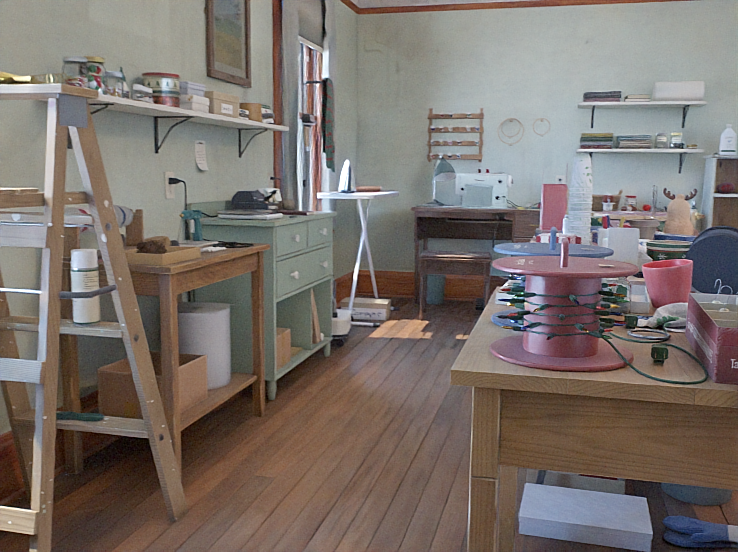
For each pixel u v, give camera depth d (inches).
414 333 185.11
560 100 219.84
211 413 122.39
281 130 154.74
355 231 239.93
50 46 93.96
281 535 81.64
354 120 232.82
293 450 106.56
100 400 98.99
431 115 228.82
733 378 41.23
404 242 237.23
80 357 102.83
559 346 45.59
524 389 42.90
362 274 241.18
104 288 71.24
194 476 97.12
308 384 139.70
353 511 87.61
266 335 128.18
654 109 213.89
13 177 88.65
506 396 44.94
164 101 110.96
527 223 208.11
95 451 104.92
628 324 55.82
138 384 77.76
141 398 78.41
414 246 236.61
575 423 44.14
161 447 81.45
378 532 82.57
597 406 43.69
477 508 46.02
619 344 50.80
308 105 200.15
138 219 106.40
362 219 194.82
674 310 57.65
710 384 41.29
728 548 79.89
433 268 198.21
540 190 224.74
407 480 96.61
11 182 88.36
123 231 111.64
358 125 235.74
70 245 92.65
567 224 106.41
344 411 124.18
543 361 44.69
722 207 211.00
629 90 214.84
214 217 133.53
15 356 83.32
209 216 132.50
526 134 223.53
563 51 217.79
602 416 43.69
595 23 214.63
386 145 234.41
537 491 88.62
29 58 90.38
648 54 212.32
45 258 64.01
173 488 83.87
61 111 65.41
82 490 92.51
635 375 42.97
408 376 145.96
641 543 79.01
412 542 80.42
